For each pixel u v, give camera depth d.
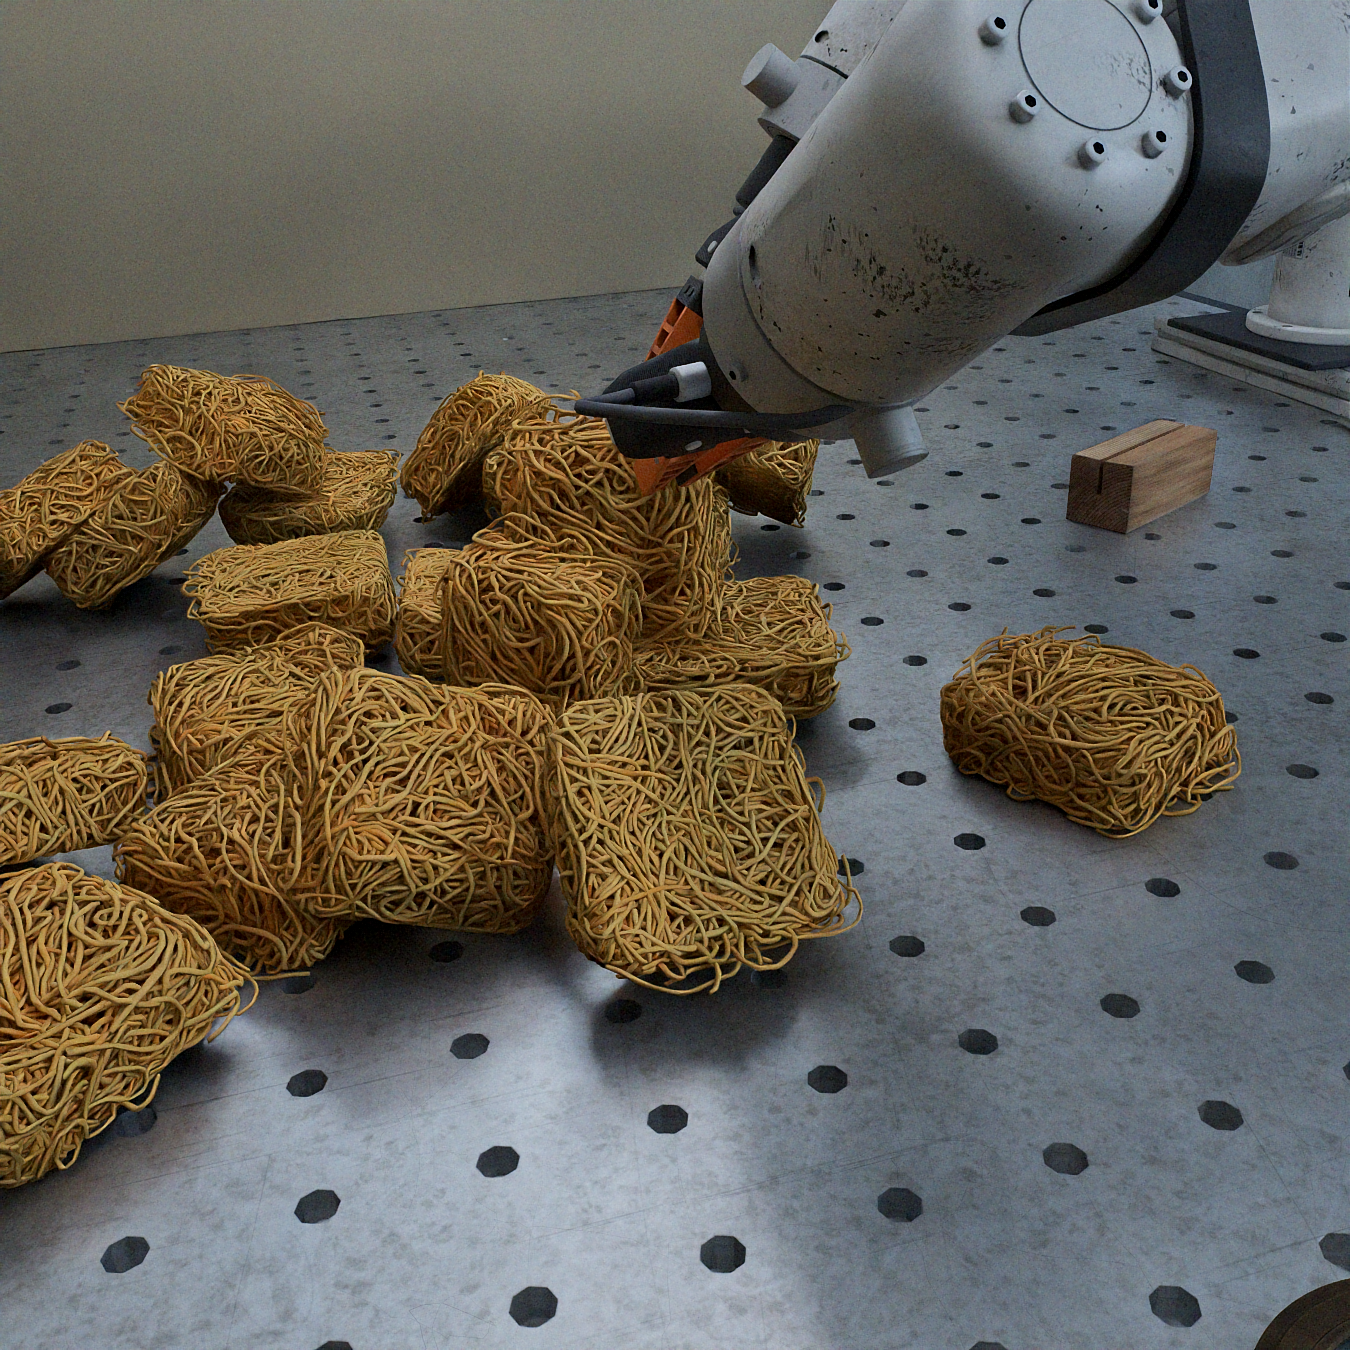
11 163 1.336
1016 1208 0.369
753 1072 0.420
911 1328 0.337
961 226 0.299
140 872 0.492
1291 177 0.323
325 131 1.405
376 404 1.162
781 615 0.628
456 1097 0.415
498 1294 0.351
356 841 0.442
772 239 0.355
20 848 0.464
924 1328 0.337
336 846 0.441
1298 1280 0.345
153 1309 0.351
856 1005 0.446
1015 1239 0.360
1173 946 0.467
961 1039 0.434
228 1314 0.349
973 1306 0.342
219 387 0.771
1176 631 0.692
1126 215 0.296
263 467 0.769
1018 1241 0.359
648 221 1.539
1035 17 0.289
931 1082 0.413
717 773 0.465
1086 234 0.296
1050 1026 0.433
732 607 0.640
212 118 1.370
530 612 0.544
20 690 0.684
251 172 1.401
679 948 0.432
